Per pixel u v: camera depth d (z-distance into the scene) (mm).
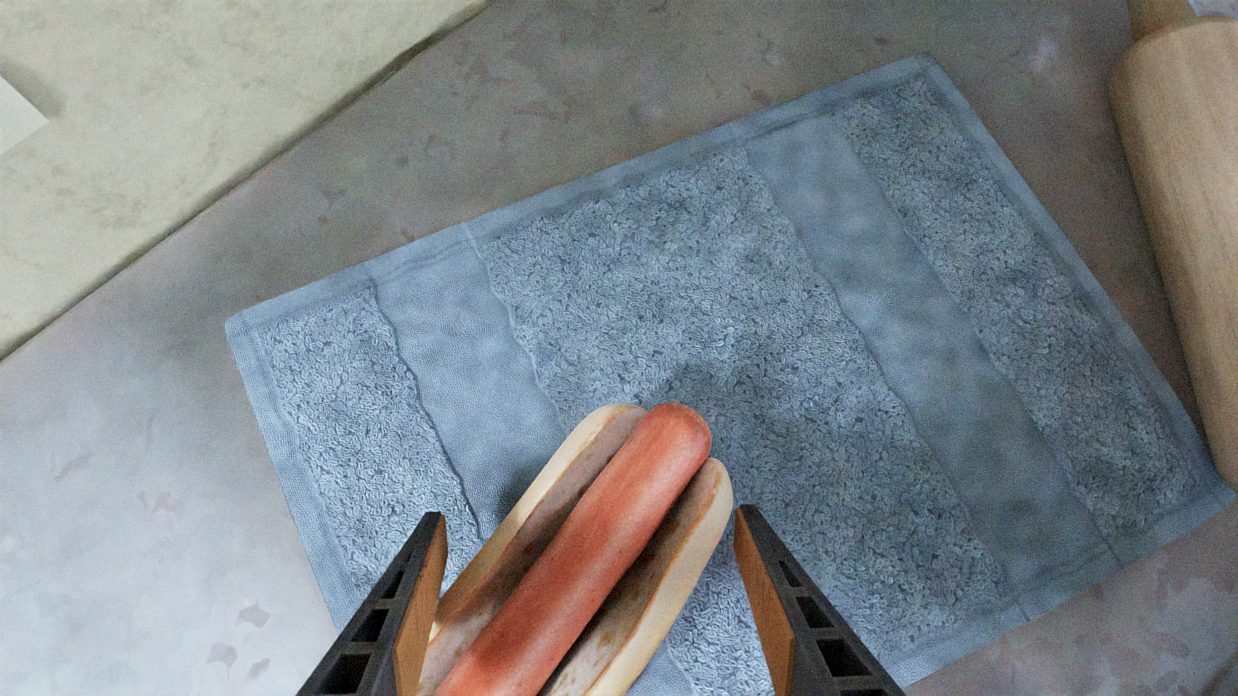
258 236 259
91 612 221
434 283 249
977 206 260
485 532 225
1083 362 243
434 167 268
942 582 221
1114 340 245
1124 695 216
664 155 265
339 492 228
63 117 210
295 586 224
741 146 266
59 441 236
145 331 248
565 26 287
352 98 284
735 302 248
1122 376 241
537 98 277
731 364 242
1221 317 220
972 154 266
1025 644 220
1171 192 236
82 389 242
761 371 241
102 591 223
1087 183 268
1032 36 287
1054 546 225
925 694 216
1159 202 241
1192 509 228
